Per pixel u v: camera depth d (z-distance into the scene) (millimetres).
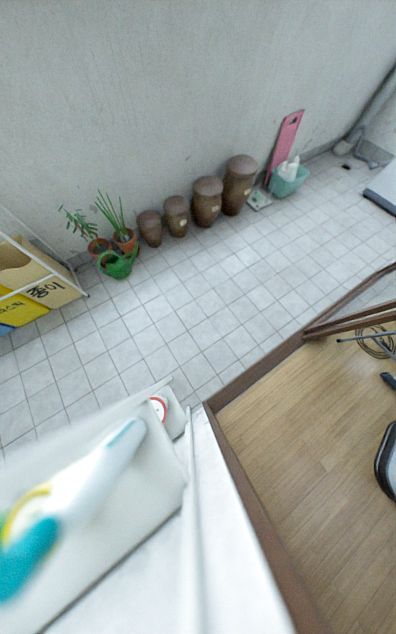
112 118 740
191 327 1099
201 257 1306
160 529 291
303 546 737
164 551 248
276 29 803
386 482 781
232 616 149
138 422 314
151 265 1274
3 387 959
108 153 829
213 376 990
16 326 1063
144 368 1003
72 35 541
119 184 968
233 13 690
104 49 593
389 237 1397
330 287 1217
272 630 130
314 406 937
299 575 173
